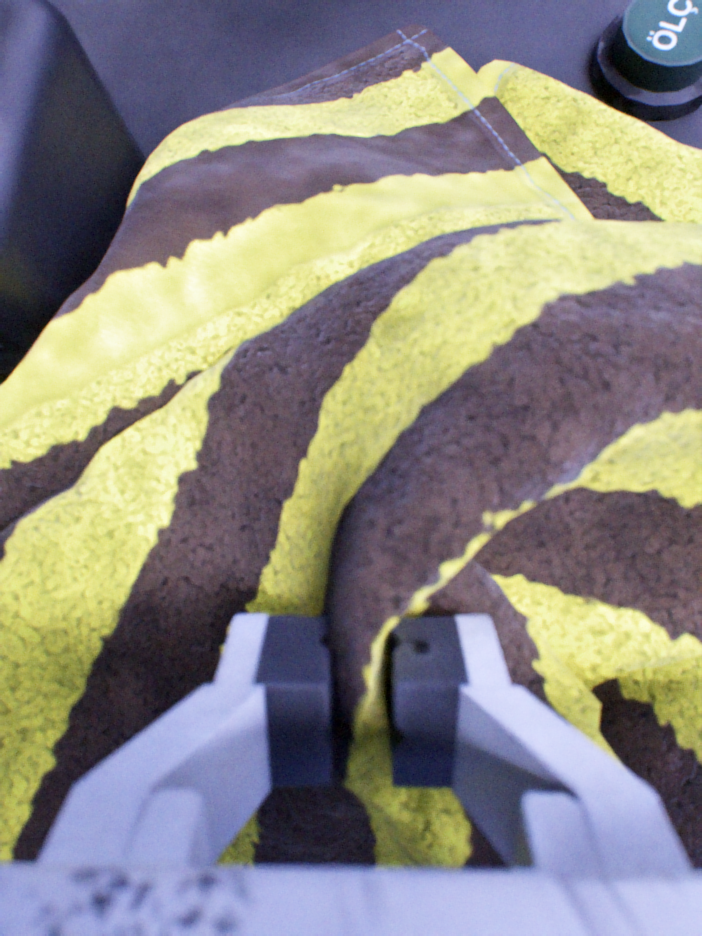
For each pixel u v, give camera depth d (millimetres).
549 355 96
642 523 116
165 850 63
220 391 127
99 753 126
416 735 88
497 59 195
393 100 183
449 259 115
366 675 88
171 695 130
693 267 109
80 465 142
